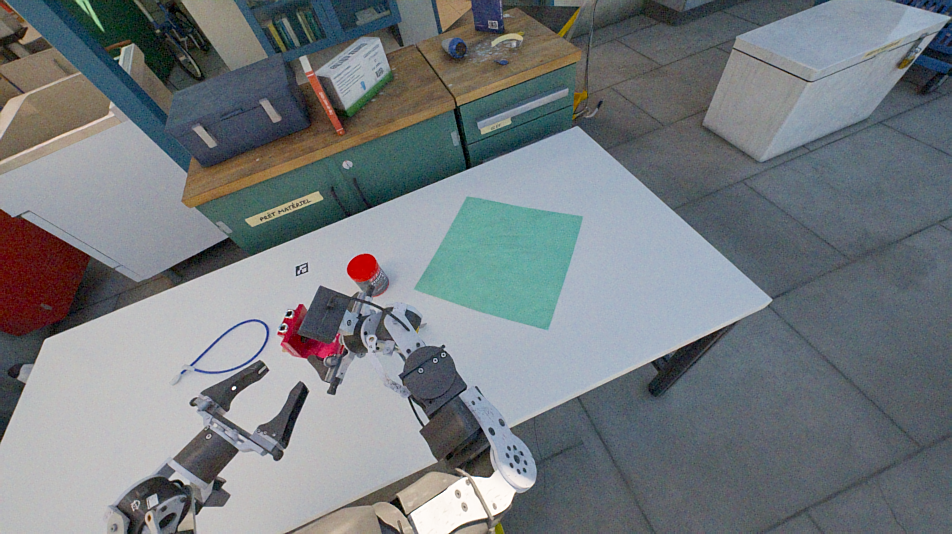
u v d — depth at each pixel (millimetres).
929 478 1056
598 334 742
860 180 1712
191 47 4808
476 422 396
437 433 407
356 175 1084
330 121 1046
